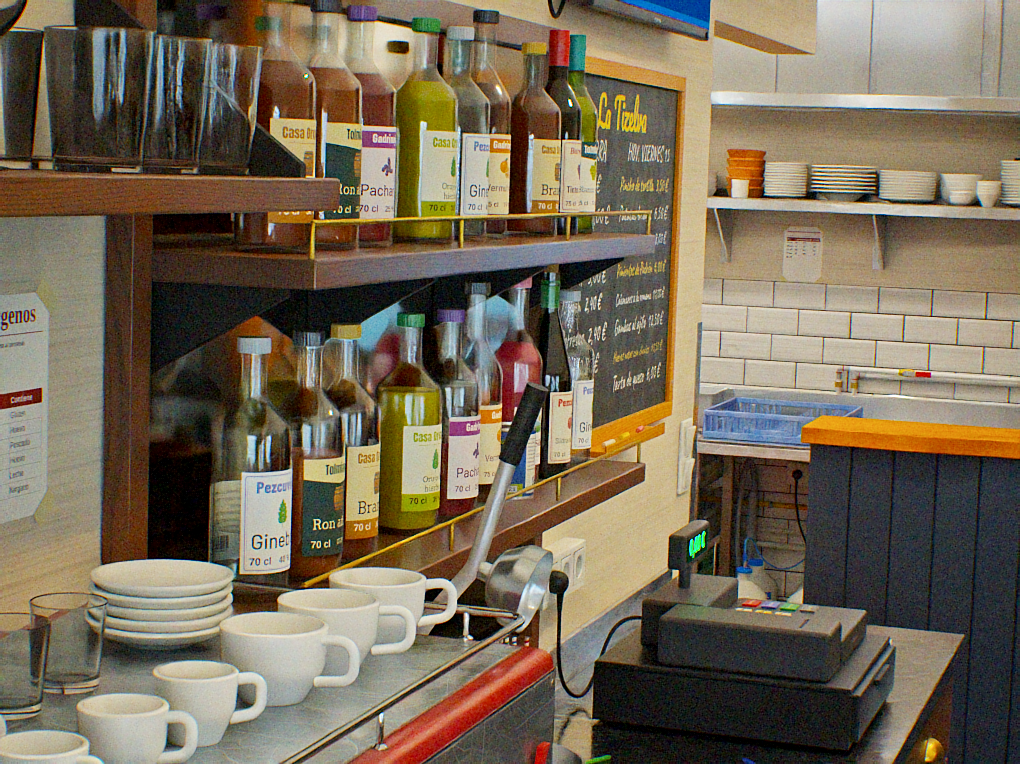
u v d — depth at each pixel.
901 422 5.691
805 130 7.820
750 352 7.957
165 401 2.136
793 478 7.901
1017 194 7.302
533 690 1.762
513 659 1.775
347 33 2.516
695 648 3.279
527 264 2.600
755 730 3.242
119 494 2.035
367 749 1.481
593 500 2.957
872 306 7.785
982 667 5.444
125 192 1.529
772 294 7.913
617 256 2.993
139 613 1.718
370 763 1.454
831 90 7.413
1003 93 7.214
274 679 1.565
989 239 7.628
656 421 4.118
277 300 2.017
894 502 5.484
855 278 7.806
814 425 5.553
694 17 3.897
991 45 7.206
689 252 4.286
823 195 7.798
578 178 3.007
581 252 2.820
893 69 7.311
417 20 2.464
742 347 7.966
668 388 4.105
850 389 7.842
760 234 7.912
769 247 7.905
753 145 7.891
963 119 7.621
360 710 1.580
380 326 2.680
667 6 3.704
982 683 5.448
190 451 2.197
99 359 2.024
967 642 5.452
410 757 1.500
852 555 5.534
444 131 2.459
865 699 3.251
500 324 3.135
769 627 3.241
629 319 3.817
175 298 2.054
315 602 1.735
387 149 2.308
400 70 2.686
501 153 2.702
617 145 3.664
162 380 2.127
